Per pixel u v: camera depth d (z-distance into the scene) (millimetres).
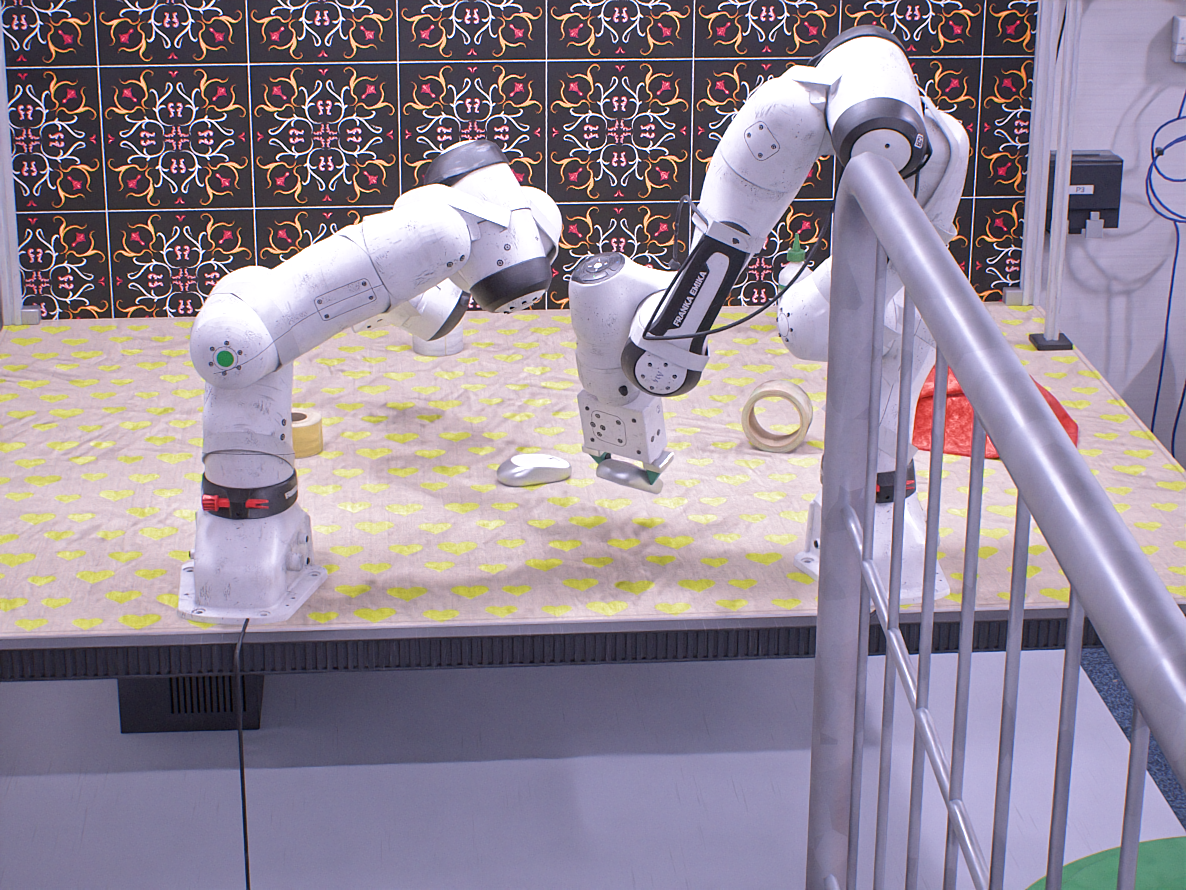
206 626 2969
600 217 4169
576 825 3502
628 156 4137
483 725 3799
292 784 3611
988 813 3542
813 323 2989
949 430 3578
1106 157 4802
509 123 4100
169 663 2939
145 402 3747
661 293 3026
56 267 4116
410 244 2913
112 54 4003
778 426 3663
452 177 2978
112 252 4116
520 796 3583
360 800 3567
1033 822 3517
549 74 4078
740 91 4116
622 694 3905
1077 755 3715
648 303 3022
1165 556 3197
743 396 3792
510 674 3972
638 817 3525
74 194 4076
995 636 3023
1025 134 4184
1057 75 4810
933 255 917
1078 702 3887
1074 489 689
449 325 3380
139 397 3769
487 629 2974
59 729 3773
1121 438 3624
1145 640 598
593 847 3443
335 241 2945
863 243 1114
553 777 3639
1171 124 4866
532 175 4134
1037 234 4220
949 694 3912
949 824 888
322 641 2942
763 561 3173
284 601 3018
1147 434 3641
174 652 2931
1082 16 4774
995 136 4181
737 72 4104
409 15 4024
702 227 2887
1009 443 743
